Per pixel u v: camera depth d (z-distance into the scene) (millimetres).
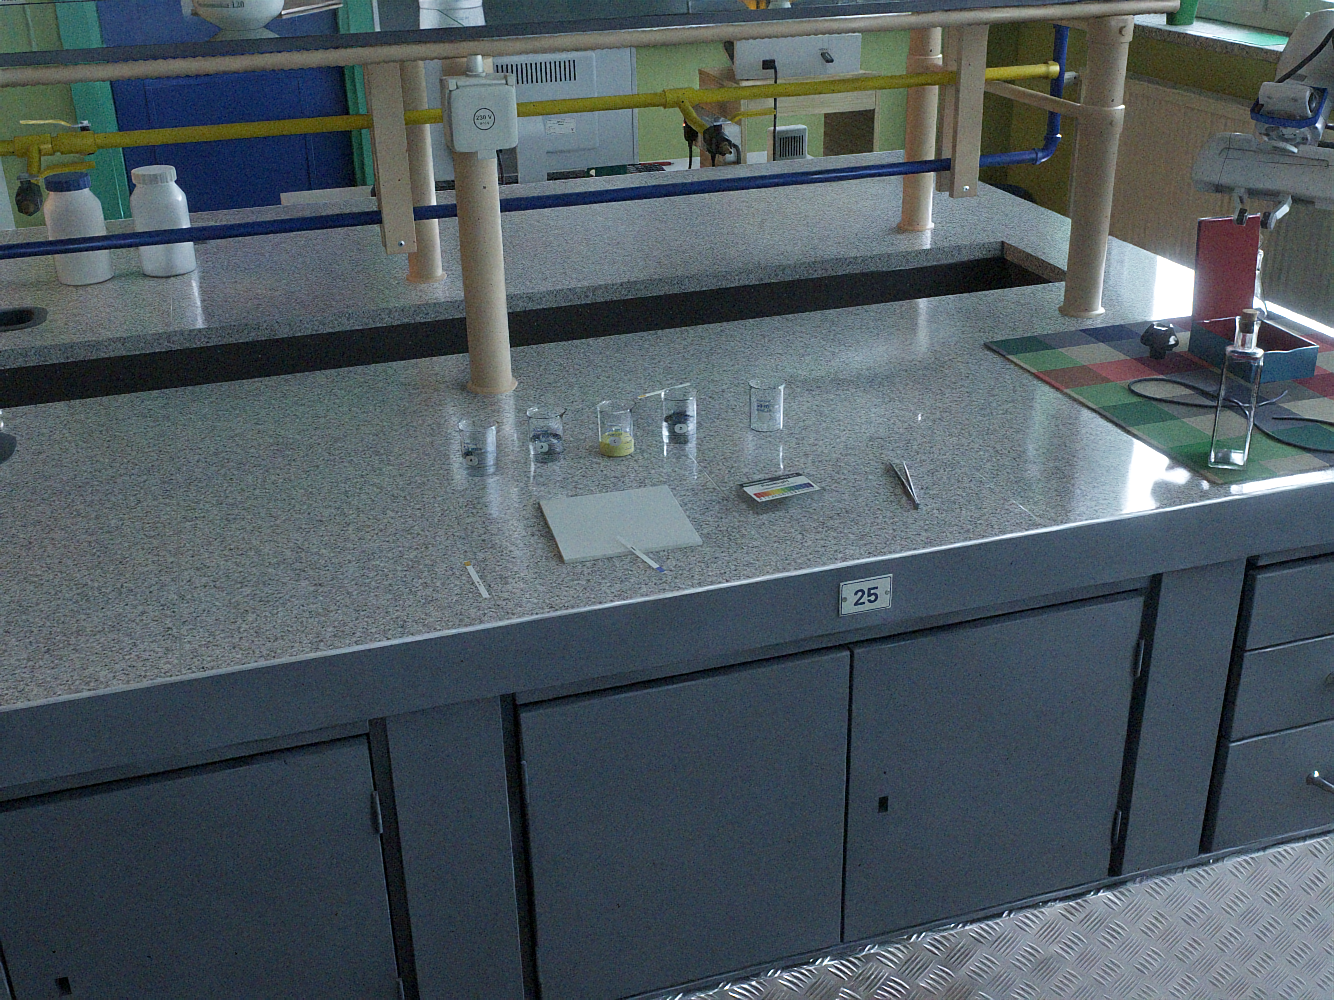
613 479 1707
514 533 1581
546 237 2728
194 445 1828
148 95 4751
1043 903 1850
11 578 1507
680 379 2011
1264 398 1893
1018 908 1842
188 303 2387
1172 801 1834
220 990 1503
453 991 1598
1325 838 1956
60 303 2401
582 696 1511
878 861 1718
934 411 1883
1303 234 4088
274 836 1449
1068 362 2033
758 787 1616
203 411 1936
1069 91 5294
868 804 1677
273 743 1407
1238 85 4429
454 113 1755
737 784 1605
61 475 1750
